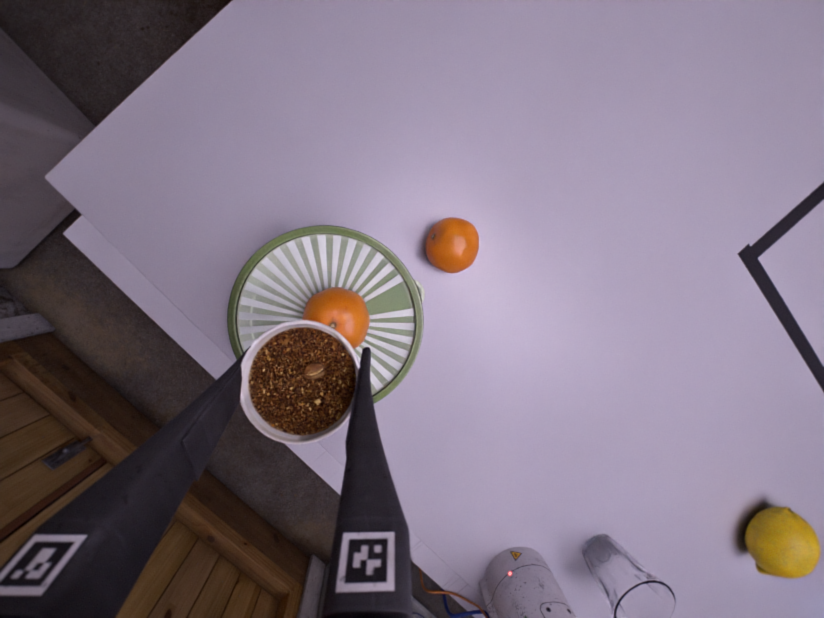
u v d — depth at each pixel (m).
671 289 0.434
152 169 0.356
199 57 0.345
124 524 0.100
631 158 0.404
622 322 0.434
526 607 0.389
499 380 0.429
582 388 0.442
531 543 0.470
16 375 0.954
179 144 0.355
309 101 0.361
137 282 0.373
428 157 0.381
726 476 0.486
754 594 0.527
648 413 0.458
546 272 0.414
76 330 1.116
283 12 0.346
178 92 0.347
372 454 0.122
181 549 1.002
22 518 0.764
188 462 0.132
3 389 0.918
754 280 0.444
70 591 0.082
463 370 0.422
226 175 0.364
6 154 0.745
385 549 0.091
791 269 0.447
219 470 1.234
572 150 0.396
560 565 0.480
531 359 0.429
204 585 0.983
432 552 0.460
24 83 0.818
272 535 1.250
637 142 0.402
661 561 0.497
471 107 0.378
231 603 1.006
